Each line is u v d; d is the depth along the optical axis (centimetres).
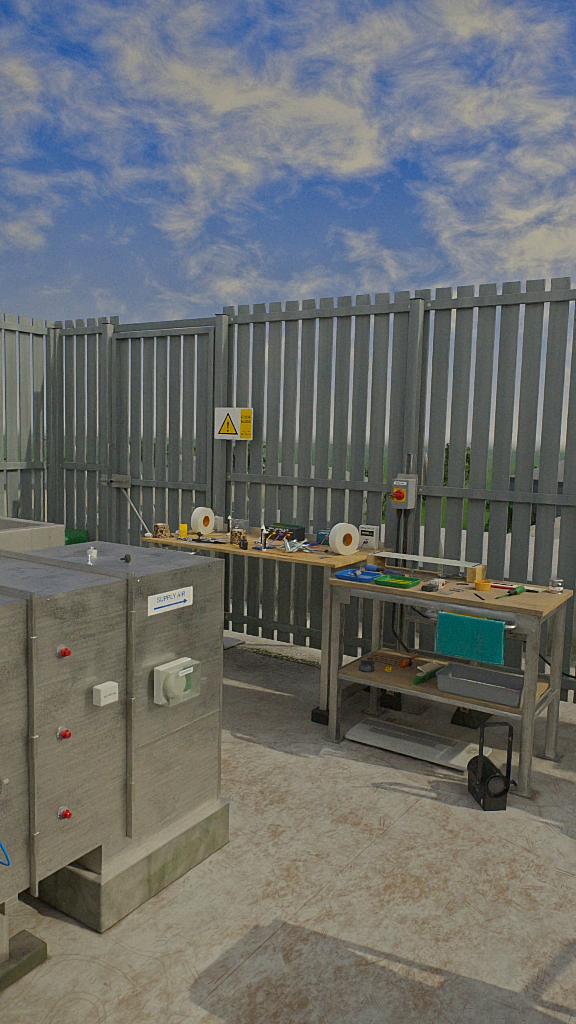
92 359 547.0
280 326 455.6
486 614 303.1
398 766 323.0
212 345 475.7
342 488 437.0
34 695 185.5
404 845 261.0
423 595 315.5
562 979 198.4
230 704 390.6
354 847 258.9
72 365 559.2
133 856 222.4
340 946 208.9
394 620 390.8
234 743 342.1
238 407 477.6
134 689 218.3
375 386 423.7
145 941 208.8
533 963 204.2
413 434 403.5
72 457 566.9
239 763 321.8
